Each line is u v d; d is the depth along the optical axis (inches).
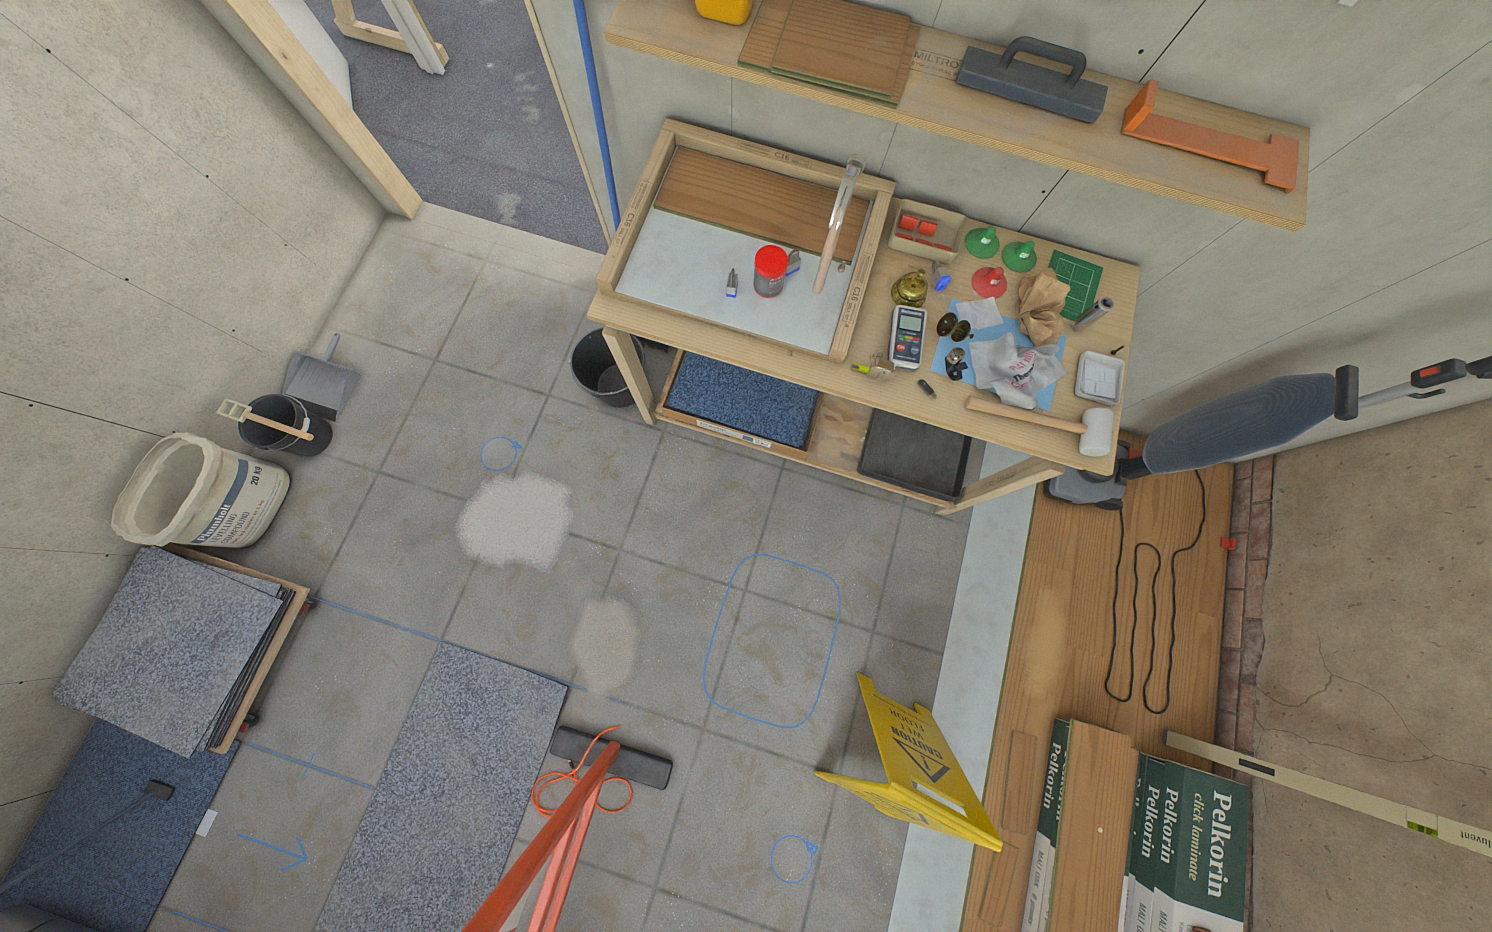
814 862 63.27
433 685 66.65
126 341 56.63
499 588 70.08
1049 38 34.52
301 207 70.45
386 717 65.81
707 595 70.65
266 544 70.59
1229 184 33.38
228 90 58.69
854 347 45.86
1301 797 56.67
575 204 85.59
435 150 87.40
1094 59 34.86
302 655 67.30
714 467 75.09
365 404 75.87
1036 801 65.24
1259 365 56.91
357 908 60.54
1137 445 77.38
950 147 43.94
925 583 71.91
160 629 60.64
